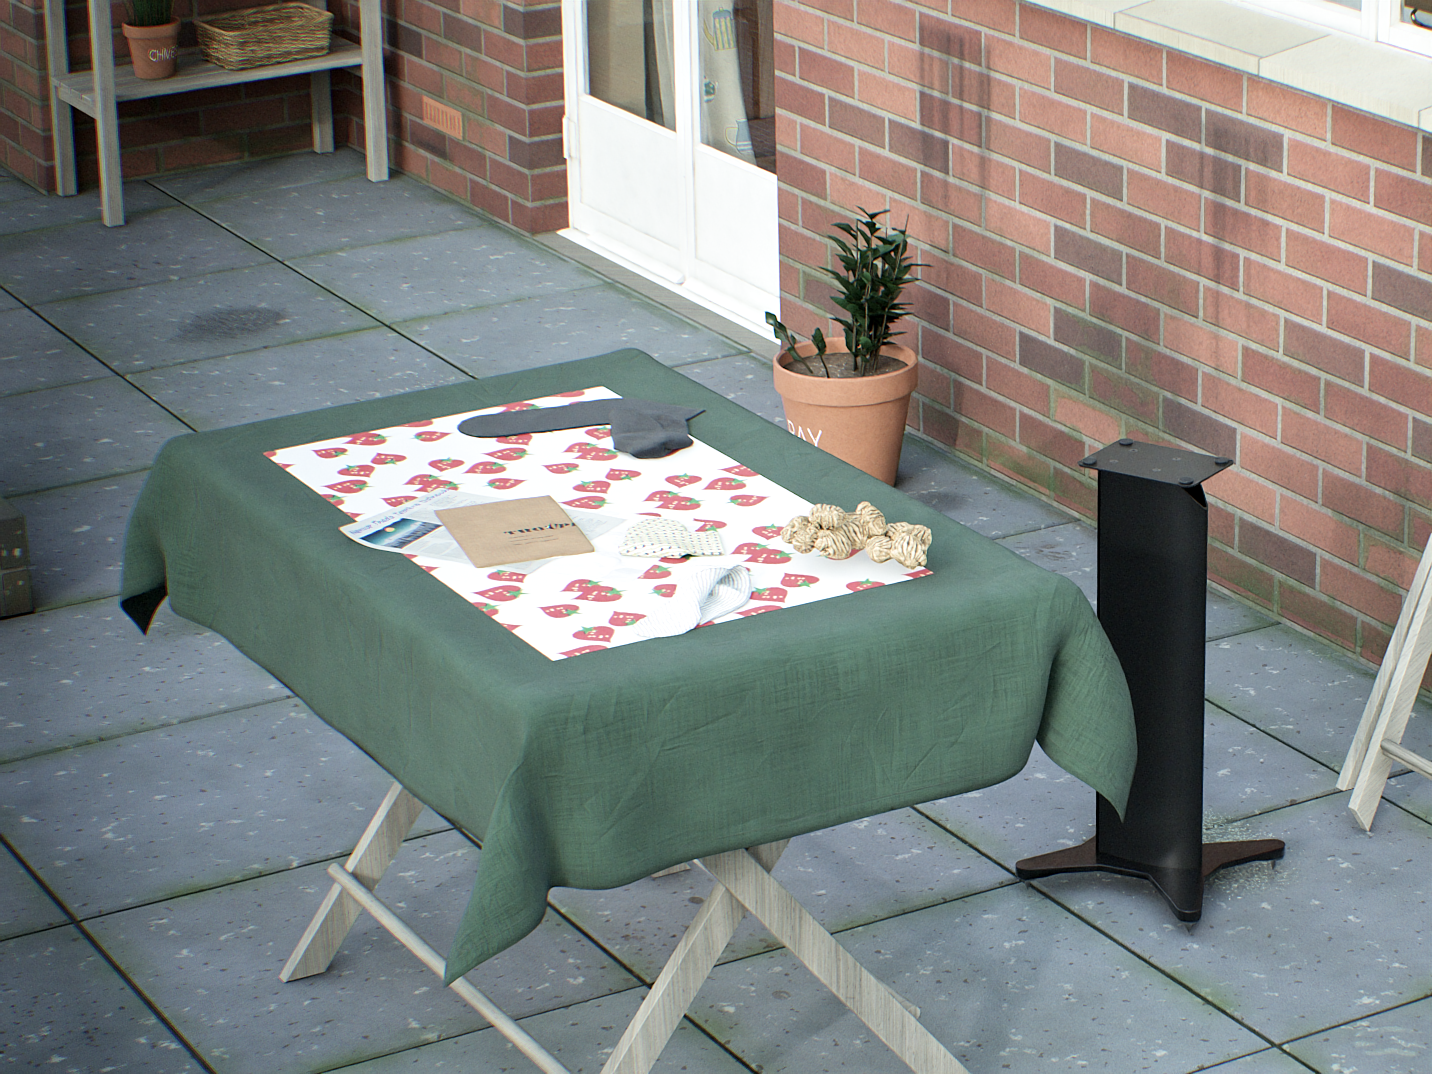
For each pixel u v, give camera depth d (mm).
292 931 5169
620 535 4544
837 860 5403
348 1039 4874
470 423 4933
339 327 7825
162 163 9014
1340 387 6015
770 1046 4873
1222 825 5537
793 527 4442
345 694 4489
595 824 4105
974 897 5293
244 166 9091
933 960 5109
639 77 8117
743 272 7862
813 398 6714
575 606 4326
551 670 4145
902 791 4331
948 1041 4891
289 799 5581
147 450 7082
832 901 5277
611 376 5132
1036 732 4417
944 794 4363
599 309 7935
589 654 4191
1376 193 5830
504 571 4430
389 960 5090
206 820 5507
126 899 5252
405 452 4833
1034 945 5154
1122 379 6542
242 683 6004
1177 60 6204
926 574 4427
